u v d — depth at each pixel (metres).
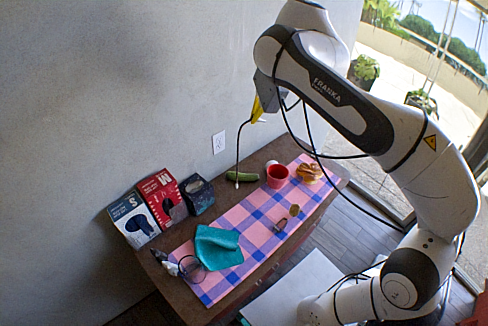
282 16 0.313
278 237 0.900
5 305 0.391
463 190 0.152
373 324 0.812
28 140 0.354
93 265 0.788
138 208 0.705
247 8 0.594
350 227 1.877
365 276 0.472
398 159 0.212
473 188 0.148
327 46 0.275
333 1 0.847
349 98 0.217
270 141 1.316
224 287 0.750
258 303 0.762
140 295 1.298
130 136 0.619
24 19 0.177
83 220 0.636
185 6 0.459
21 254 0.445
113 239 0.811
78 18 0.286
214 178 1.109
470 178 0.152
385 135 0.201
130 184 0.730
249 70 0.815
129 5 0.355
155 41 0.480
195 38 0.560
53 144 0.424
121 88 0.500
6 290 0.396
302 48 0.246
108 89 0.472
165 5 0.420
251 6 0.597
